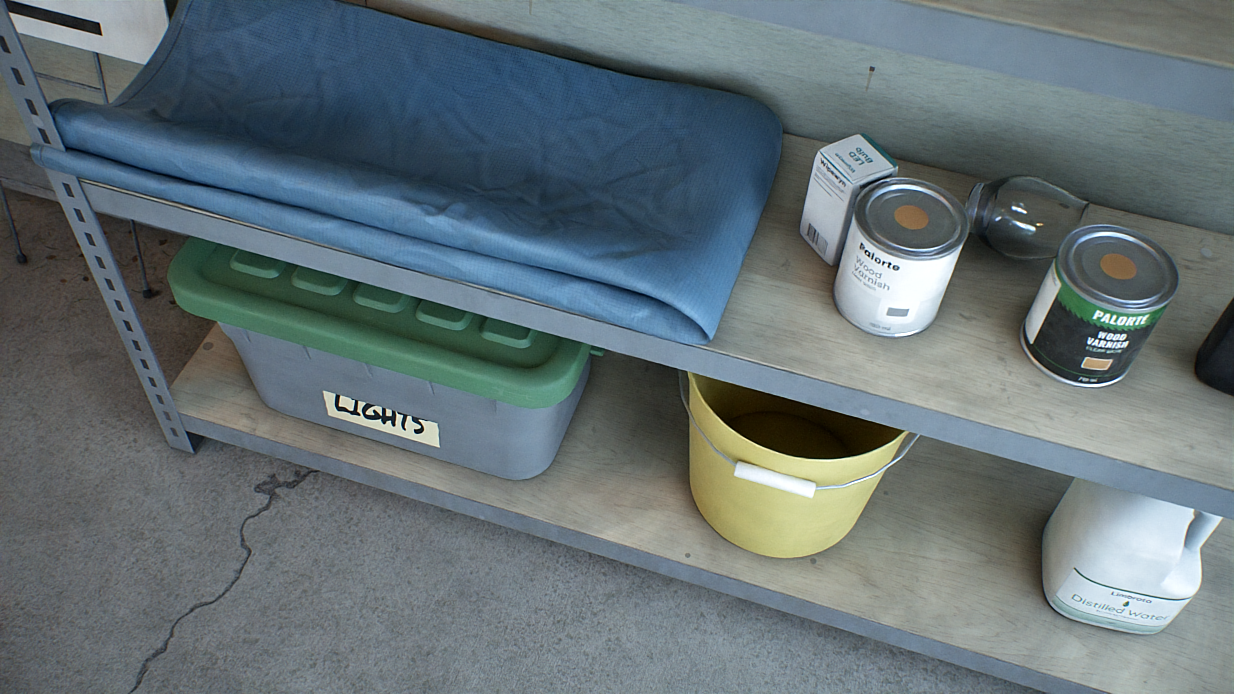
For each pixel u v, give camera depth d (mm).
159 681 1480
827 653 1536
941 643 1446
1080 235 1130
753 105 1324
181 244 1943
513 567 1596
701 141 1284
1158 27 817
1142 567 1347
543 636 1536
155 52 1415
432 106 1360
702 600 1577
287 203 1219
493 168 1310
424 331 1378
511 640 1531
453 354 1346
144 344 1499
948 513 1560
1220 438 1127
